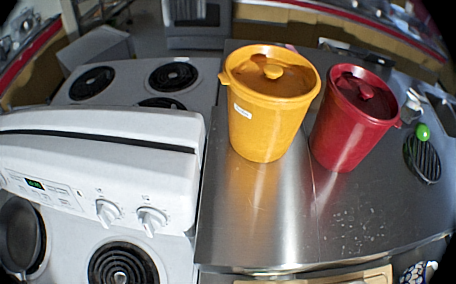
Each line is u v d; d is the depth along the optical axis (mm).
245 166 456
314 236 368
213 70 883
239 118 383
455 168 432
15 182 394
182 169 360
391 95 342
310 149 477
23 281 321
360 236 358
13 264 368
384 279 372
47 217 508
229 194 421
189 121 417
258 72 382
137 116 410
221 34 2407
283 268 360
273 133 376
